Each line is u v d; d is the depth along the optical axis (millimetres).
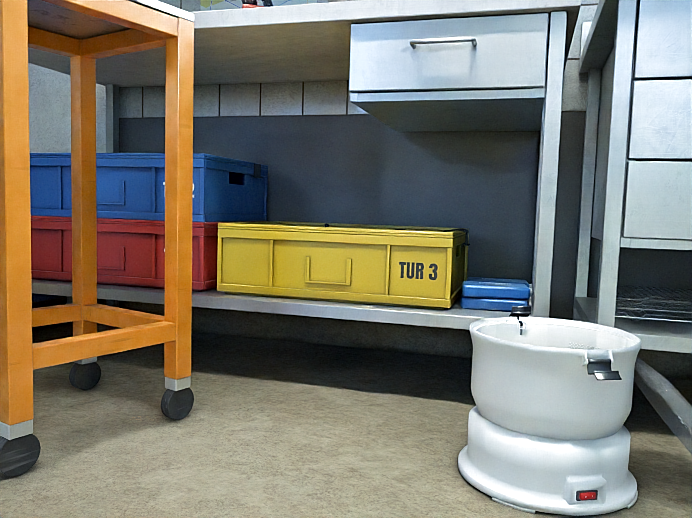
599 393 912
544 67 1235
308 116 1994
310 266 1503
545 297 1271
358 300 1467
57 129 2276
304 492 964
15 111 937
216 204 1644
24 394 981
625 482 975
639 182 1154
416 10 1278
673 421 1356
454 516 903
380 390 1521
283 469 1047
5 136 927
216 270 1663
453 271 1503
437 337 1924
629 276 1755
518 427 950
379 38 1326
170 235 1230
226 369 1673
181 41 1191
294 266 1515
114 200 1649
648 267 1739
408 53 1311
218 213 1657
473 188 1861
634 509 941
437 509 923
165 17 1158
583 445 923
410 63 1311
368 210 1960
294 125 2010
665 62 1127
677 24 1117
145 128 2169
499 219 1846
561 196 1791
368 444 1169
